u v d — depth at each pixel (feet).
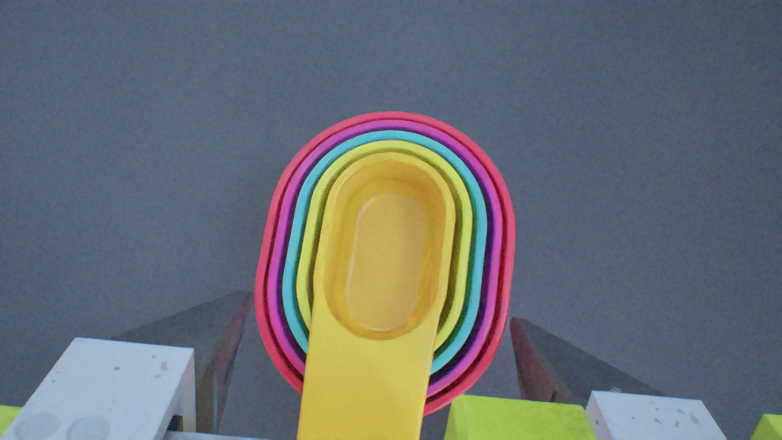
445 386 0.561
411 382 0.526
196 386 0.403
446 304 0.593
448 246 0.555
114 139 0.839
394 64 0.858
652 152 0.816
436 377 0.582
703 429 0.377
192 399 0.395
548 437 0.308
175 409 0.372
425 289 0.610
